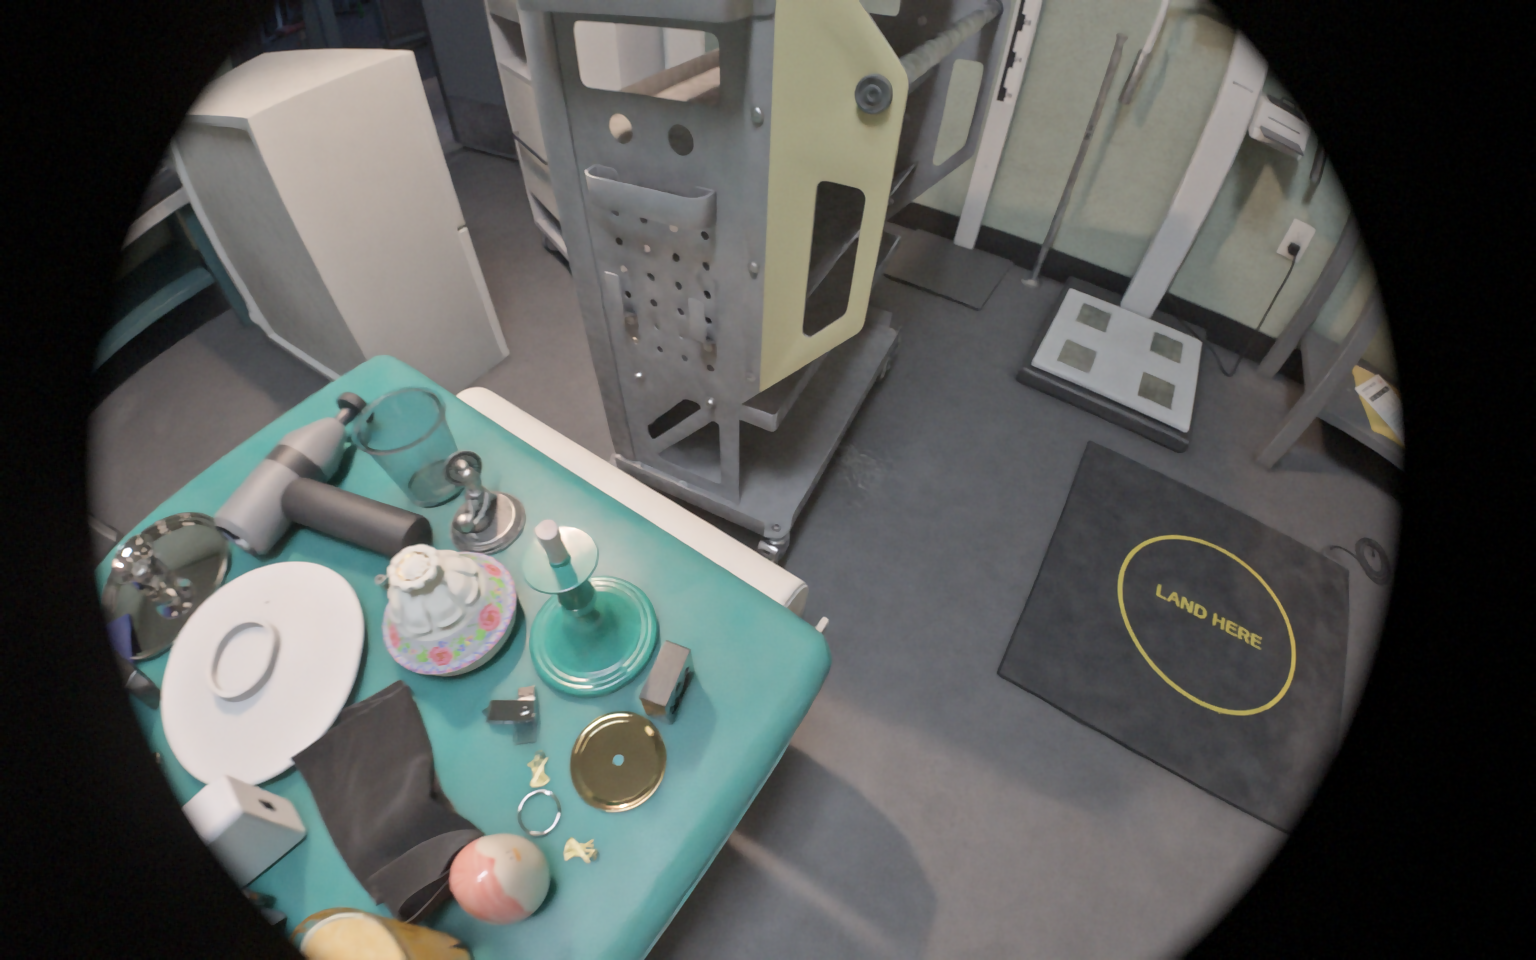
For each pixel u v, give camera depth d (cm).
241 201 107.0
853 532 119.1
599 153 67.7
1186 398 138.4
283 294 129.6
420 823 34.5
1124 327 157.7
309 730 38.2
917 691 97.7
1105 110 145.7
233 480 55.5
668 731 41.1
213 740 36.7
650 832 36.7
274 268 121.3
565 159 70.3
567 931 32.7
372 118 97.6
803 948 73.2
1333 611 104.1
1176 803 83.9
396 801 35.6
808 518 121.3
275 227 105.0
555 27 58.2
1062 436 138.1
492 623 42.8
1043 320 169.9
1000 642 103.5
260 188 97.0
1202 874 75.9
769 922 75.4
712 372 85.5
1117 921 73.1
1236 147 122.7
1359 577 110.4
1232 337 161.0
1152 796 85.0
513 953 31.6
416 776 36.5
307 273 110.9
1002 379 151.5
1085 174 159.8
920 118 104.7
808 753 91.1
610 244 77.4
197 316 171.9
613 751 40.0
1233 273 150.6
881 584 111.3
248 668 39.7
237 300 159.6
